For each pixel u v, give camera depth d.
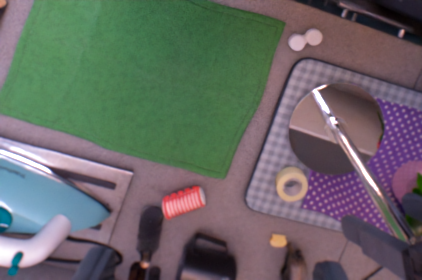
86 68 0.633
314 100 0.672
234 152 0.690
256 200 0.701
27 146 0.636
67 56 0.631
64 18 0.622
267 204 0.705
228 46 0.657
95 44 0.631
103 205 0.655
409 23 1.667
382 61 0.700
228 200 0.708
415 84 0.716
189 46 0.650
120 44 0.638
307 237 0.739
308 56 0.682
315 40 0.663
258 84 0.675
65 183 0.641
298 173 0.681
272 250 0.734
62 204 0.605
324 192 0.713
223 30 0.652
